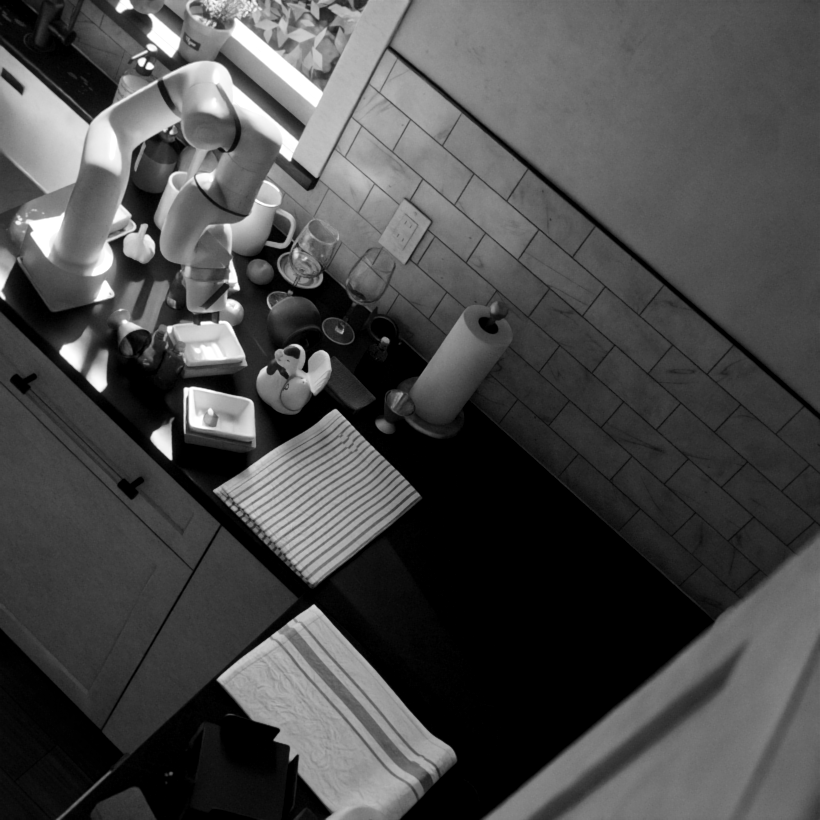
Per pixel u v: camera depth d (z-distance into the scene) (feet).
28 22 8.363
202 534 6.746
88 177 6.342
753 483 7.047
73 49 8.392
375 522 6.848
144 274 7.302
